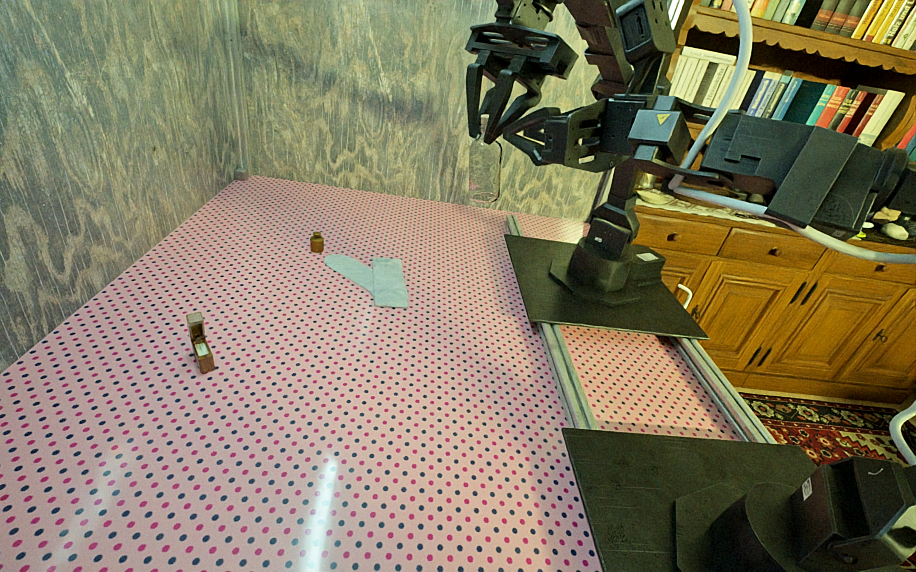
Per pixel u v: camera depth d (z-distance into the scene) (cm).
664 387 78.1
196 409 57.9
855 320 186.2
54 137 61.5
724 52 163.2
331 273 91.2
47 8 58.0
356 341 74.6
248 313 76.0
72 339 64.4
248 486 50.3
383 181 132.1
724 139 33.6
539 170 132.6
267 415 58.9
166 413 56.6
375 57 114.1
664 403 74.5
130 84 75.9
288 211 112.5
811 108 148.3
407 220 120.3
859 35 136.2
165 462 51.1
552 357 76.8
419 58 114.8
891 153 29.3
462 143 127.2
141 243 84.2
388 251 103.5
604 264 92.4
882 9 132.0
